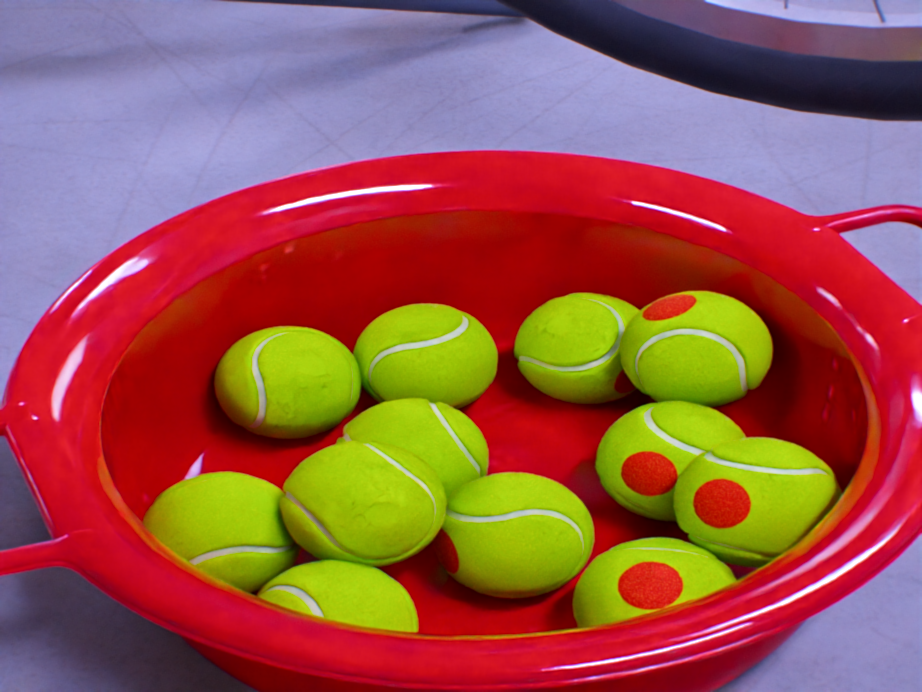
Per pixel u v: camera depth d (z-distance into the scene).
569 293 0.947
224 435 0.921
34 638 0.823
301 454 0.909
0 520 0.883
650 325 0.854
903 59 0.890
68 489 0.735
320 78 1.197
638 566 0.763
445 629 0.816
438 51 1.221
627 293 0.934
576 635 0.671
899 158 1.107
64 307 0.827
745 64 0.935
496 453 0.906
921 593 0.831
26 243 1.061
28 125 1.161
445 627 0.817
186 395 0.900
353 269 0.927
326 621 0.685
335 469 0.779
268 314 0.920
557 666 0.655
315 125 1.153
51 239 1.064
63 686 0.801
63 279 1.033
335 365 0.882
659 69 0.965
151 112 1.170
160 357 0.868
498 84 1.186
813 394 0.871
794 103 0.934
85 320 0.824
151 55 1.226
